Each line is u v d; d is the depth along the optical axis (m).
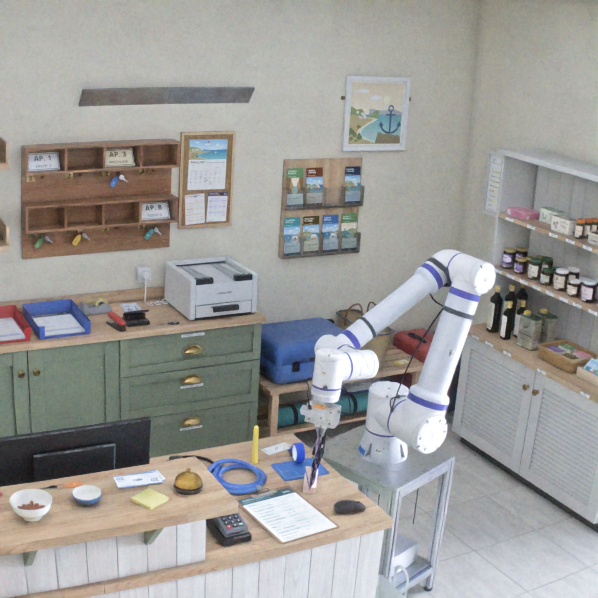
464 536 4.364
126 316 4.448
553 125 4.904
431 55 5.248
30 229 4.352
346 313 5.269
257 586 2.915
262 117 4.857
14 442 2.610
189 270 4.732
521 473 4.799
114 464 2.789
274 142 4.934
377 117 5.182
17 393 4.167
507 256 5.018
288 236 5.113
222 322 4.561
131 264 4.744
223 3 4.562
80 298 4.642
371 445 3.665
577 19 4.629
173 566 2.733
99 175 4.509
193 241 4.876
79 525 2.405
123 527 2.431
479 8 5.315
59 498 2.530
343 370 3.176
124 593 2.677
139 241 4.714
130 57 4.418
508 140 5.245
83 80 4.340
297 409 5.060
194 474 2.639
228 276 4.671
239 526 2.889
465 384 5.174
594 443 4.311
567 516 4.559
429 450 3.469
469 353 5.120
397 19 5.071
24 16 4.102
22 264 4.460
